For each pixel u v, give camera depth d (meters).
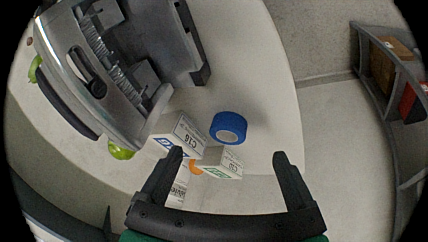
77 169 0.311
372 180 0.327
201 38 0.110
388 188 0.218
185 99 0.188
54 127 0.244
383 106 0.419
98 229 0.286
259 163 0.315
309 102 0.834
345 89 0.691
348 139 0.539
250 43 0.104
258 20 0.085
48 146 0.209
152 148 0.440
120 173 0.472
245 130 0.186
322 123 0.697
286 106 0.152
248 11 0.081
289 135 0.197
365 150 0.434
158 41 0.094
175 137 0.194
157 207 0.063
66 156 0.279
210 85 0.157
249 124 0.200
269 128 0.196
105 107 0.065
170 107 0.213
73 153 0.309
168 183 0.106
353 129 0.541
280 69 0.117
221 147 0.276
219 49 0.117
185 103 0.196
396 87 0.198
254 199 0.680
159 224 0.053
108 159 0.439
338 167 0.507
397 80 0.176
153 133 0.209
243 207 0.682
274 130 0.197
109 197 0.399
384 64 0.288
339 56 0.675
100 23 0.053
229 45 0.111
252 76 0.133
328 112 0.706
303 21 0.606
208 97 0.174
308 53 0.781
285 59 0.107
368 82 0.517
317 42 0.682
